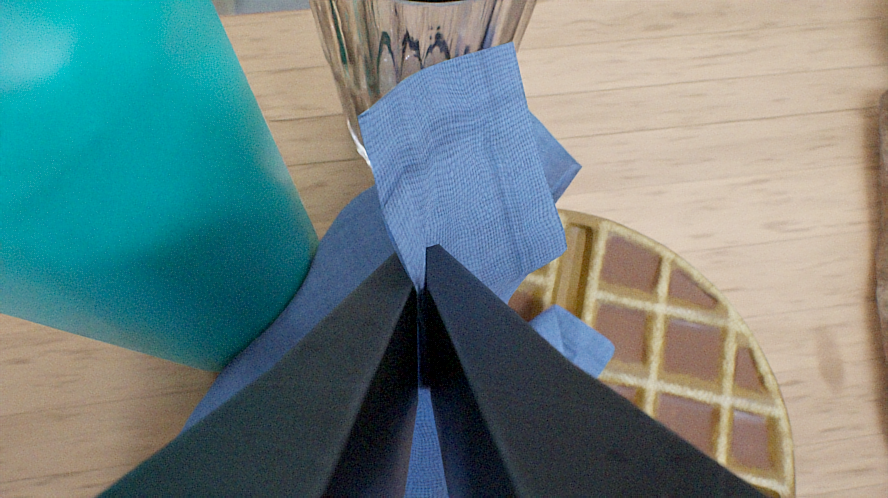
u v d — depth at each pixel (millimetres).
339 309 74
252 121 137
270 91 292
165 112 96
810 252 291
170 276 131
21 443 250
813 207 297
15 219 85
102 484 248
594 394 57
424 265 86
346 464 52
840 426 273
